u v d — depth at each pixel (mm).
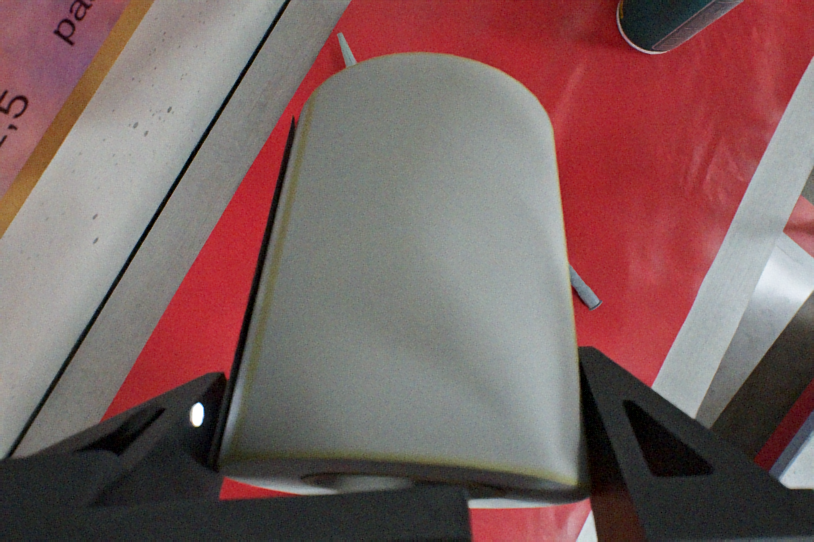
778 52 433
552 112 411
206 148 393
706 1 338
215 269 386
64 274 317
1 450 362
